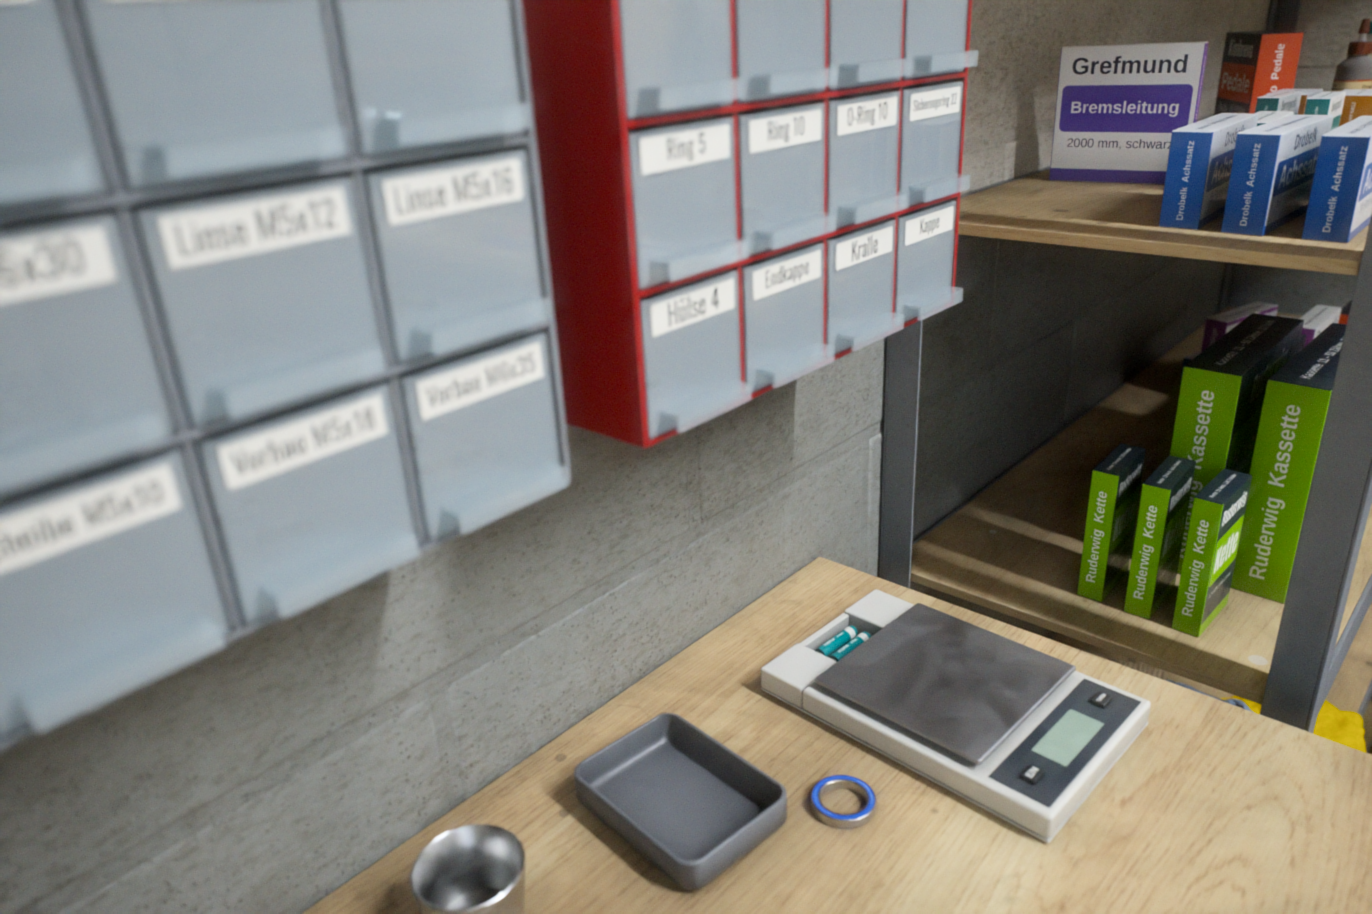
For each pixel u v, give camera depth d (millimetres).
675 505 767
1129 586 925
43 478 306
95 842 487
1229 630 903
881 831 622
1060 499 1157
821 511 933
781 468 866
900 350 938
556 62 463
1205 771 657
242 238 334
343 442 380
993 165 1030
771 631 831
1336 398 707
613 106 448
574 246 497
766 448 841
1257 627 905
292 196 343
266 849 562
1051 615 939
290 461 366
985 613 1311
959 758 648
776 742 704
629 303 484
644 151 463
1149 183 990
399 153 374
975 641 751
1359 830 605
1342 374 699
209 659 509
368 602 575
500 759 687
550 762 696
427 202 383
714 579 829
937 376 1047
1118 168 1000
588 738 717
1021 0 991
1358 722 1310
